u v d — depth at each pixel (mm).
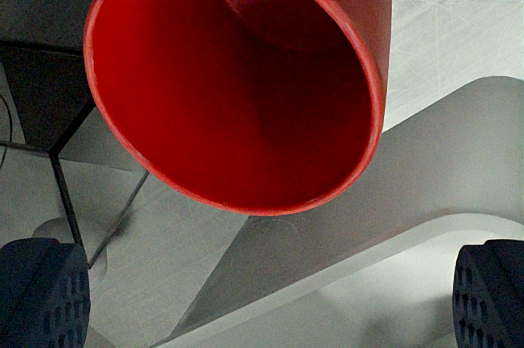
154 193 452
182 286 502
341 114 300
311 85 330
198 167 303
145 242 484
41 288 99
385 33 259
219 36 335
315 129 307
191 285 498
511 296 96
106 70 280
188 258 481
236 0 341
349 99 302
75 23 388
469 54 331
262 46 346
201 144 309
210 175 302
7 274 102
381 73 241
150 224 471
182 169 300
